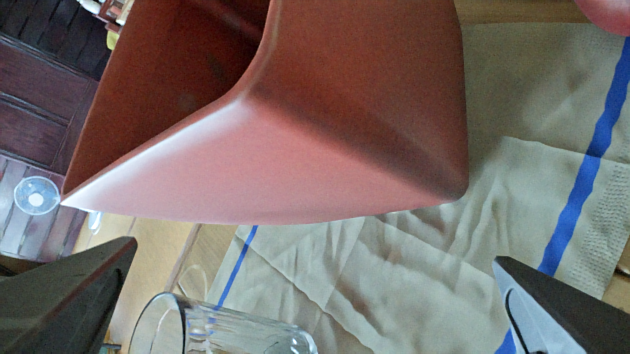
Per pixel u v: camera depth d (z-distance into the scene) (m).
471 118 0.240
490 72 0.241
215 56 0.298
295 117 0.099
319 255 0.293
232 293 0.354
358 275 0.261
